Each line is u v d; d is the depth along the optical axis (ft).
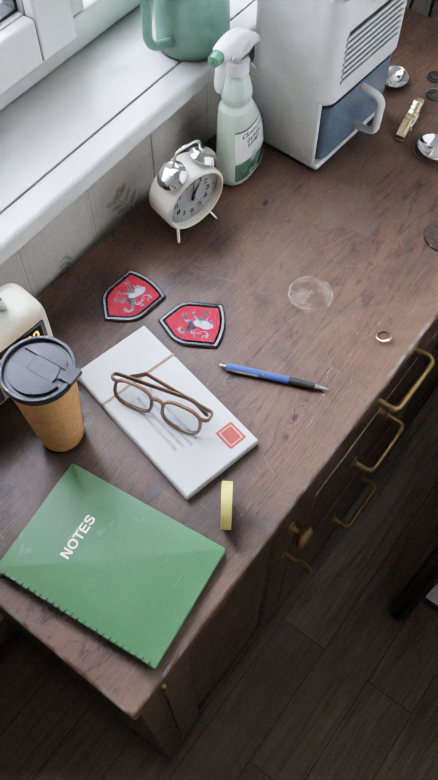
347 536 5.843
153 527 2.892
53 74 3.437
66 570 2.813
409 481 6.062
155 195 3.415
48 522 2.905
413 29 4.407
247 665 5.382
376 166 3.865
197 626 2.749
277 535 3.508
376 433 4.463
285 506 2.972
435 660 5.388
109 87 3.390
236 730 5.173
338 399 3.203
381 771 5.040
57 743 5.139
